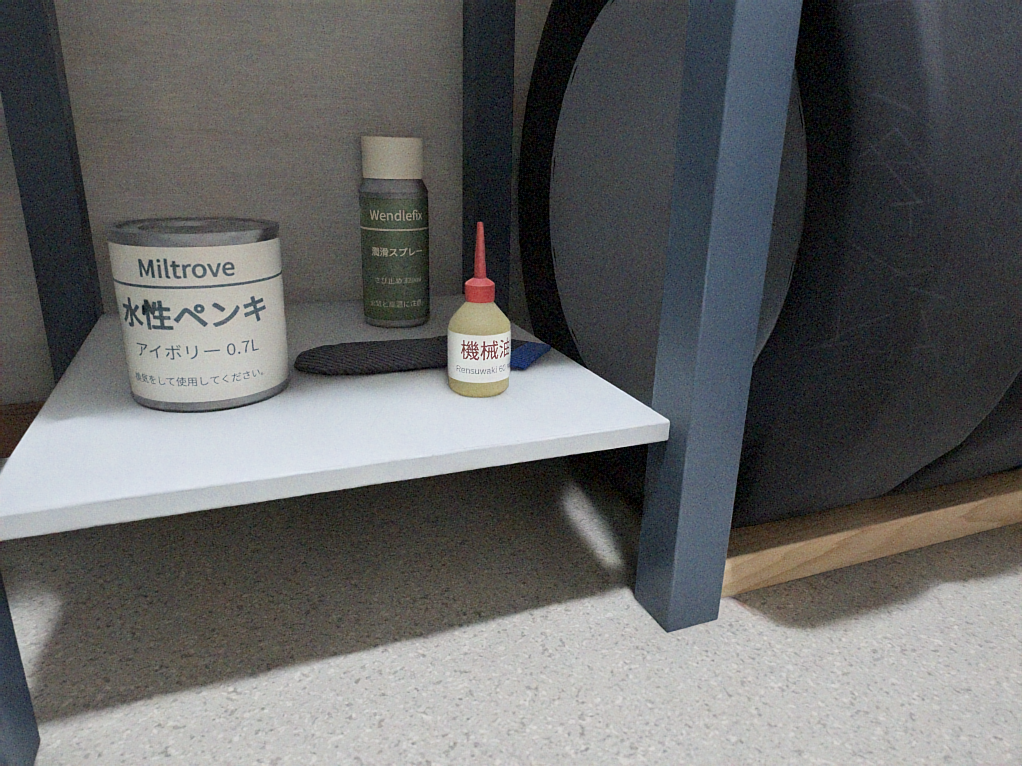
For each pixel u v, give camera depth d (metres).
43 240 0.646
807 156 0.428
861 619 0.517
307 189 0.776
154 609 0.508
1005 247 0.376
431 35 0.777
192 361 0.444
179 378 0.447
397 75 0.776
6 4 0.586
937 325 0.384
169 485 0.361
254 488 0.372
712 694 0.442
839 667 0.468
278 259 0.479
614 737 0.408
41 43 0.602
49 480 0.362
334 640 0.481
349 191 0.794
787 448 0.452
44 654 0.461
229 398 0.460
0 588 0.356
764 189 0.413
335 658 0.464
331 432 0.431
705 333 0.429
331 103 0.759
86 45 0.665
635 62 0.618
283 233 0.781
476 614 0.511
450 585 0.544
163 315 0.434
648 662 0.468
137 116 0.697
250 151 0.744
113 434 0.420
